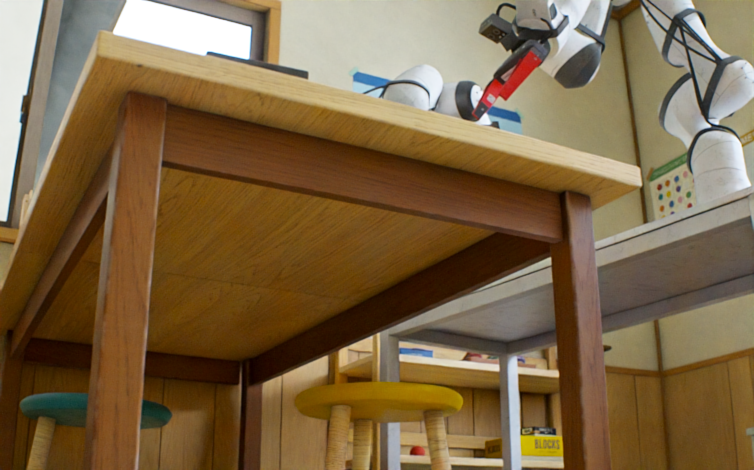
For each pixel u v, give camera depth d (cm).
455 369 264.8
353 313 197.5
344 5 320.5
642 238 163.2
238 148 111.0
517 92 348.5
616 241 168.3
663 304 206.8
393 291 182.1
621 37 390.4
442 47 336.8
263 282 181.0
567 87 161.7
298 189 114.1
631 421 324.2
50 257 166.2
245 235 154.1
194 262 168.7
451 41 340.1
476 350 243.1
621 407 323.9
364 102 112.6
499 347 247.9
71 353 234.6
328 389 147.8
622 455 317.3
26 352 228.9
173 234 153.7
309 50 306.7
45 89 260.5
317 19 312.6
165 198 137.9
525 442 270.2
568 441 123.7
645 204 362.7
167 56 101.3
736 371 305.1
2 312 206.5
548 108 354.1
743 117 320.4
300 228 150.7
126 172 101.3
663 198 352.8
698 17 183.7
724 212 148.7
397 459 216.7
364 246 159.5
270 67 111.7
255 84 105.8
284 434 259.2
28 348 229.5
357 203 118.7
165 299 193.8
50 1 269.8
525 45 143.7
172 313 205.4
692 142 178.5
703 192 173.8
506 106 343.1
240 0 299.5
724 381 309.4
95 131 115.5
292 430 260.8
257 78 106.2
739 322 308.1
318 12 313.8
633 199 361.8
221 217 145.8
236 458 250.2
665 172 353.9
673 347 335.8
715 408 311.0
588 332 127.0
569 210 132.7
